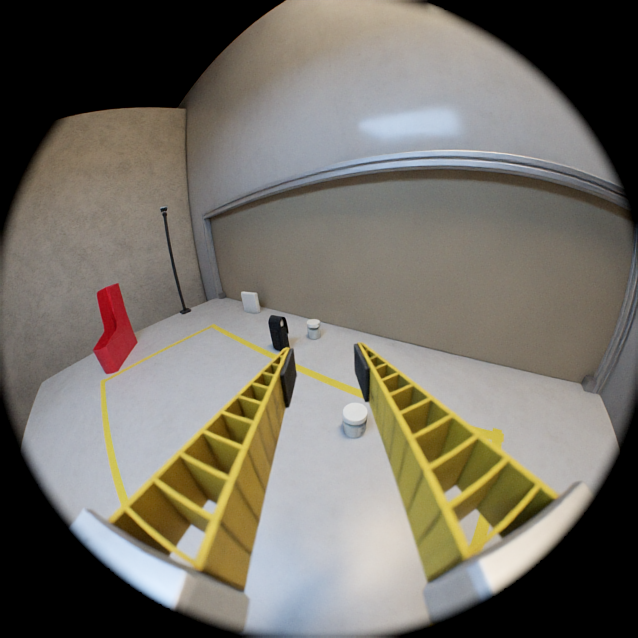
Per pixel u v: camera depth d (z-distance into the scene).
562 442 0.188
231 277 1.143
